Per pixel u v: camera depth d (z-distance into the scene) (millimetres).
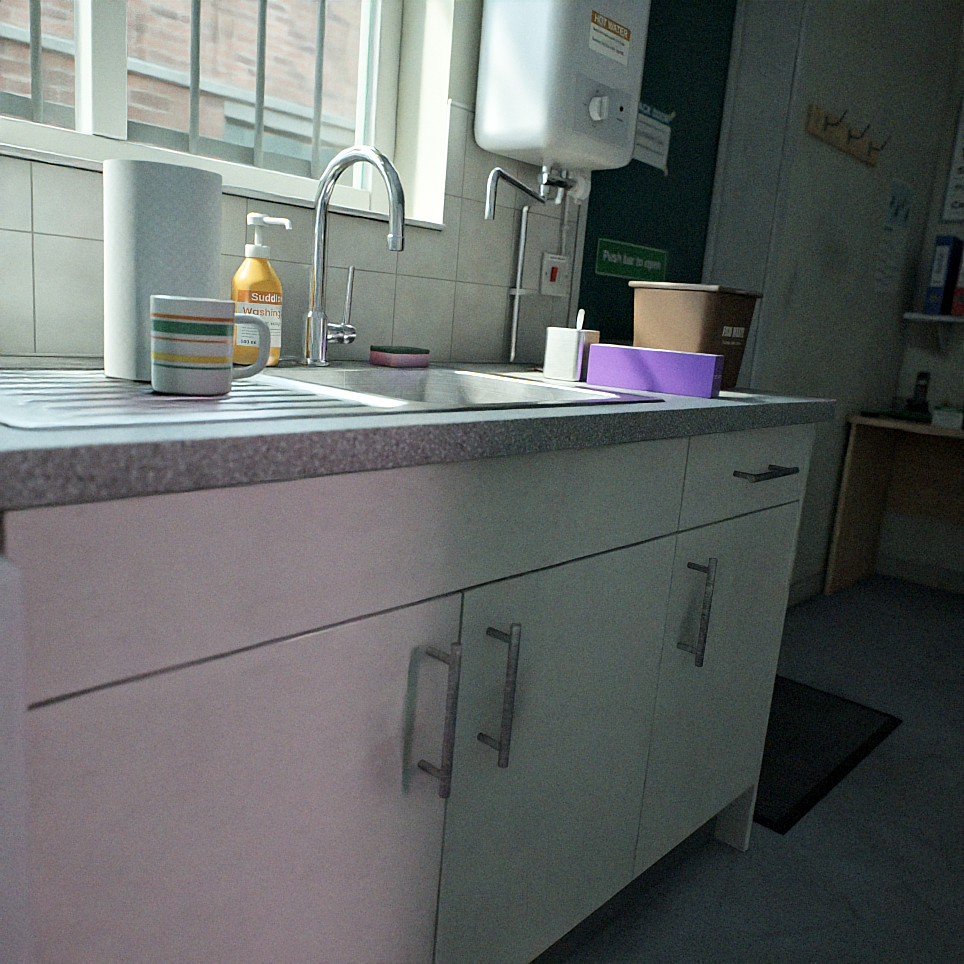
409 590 849
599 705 1170
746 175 2581
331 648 787
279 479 673
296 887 813
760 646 1560
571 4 1423
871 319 3332
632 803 1301
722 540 1356
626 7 1527
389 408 849
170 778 686
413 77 1585
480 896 1046
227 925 759
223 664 703
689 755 1421
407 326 1557
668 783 1382
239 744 731
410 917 951
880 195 3152
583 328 2295
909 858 1732
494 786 1022
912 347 3675
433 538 860
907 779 2046
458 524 884
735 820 1712
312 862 822
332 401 921
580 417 955
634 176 2333
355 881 873
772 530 1497
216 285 977
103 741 637
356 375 1303
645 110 2310
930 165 3491
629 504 1126
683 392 1324
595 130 1527
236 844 749
